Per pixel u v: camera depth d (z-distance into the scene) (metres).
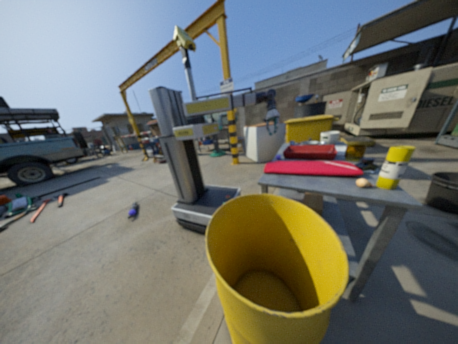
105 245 1.140
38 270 0.998
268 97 0.798
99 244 1.162
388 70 3.486
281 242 0.592
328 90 4.275
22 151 3.505
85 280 0.872
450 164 1.580
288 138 1.768
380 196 0.402
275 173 0.657
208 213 0.984
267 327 0.247
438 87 2.290
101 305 0.725
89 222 1.510
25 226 1.628
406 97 2.397
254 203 0.565
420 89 2.252
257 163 2.644
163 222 1.322
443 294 0.581
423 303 0.564
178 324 0.611
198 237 1.078
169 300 0.703
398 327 0.515
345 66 3.870
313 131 1.579
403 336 0.494
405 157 0.378
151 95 0.847
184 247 1.006
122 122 8.827
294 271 0.580
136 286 0.792
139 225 1.331
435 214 0.965
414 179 1.402
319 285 0.406
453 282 0.612
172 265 0.884
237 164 2.734
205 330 0.581
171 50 2.612
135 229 1.282
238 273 0.711
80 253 1.096
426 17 2.570
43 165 3.810
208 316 0.622
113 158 6.564
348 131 3.947
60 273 0.947
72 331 0.641
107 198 2.073
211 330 0.578
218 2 1.852
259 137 2.440
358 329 0.524
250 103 0.827
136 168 3.758
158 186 2.241
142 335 0.594
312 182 0.537
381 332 0.509
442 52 2.912
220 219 0.496
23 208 2.130
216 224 0.469
